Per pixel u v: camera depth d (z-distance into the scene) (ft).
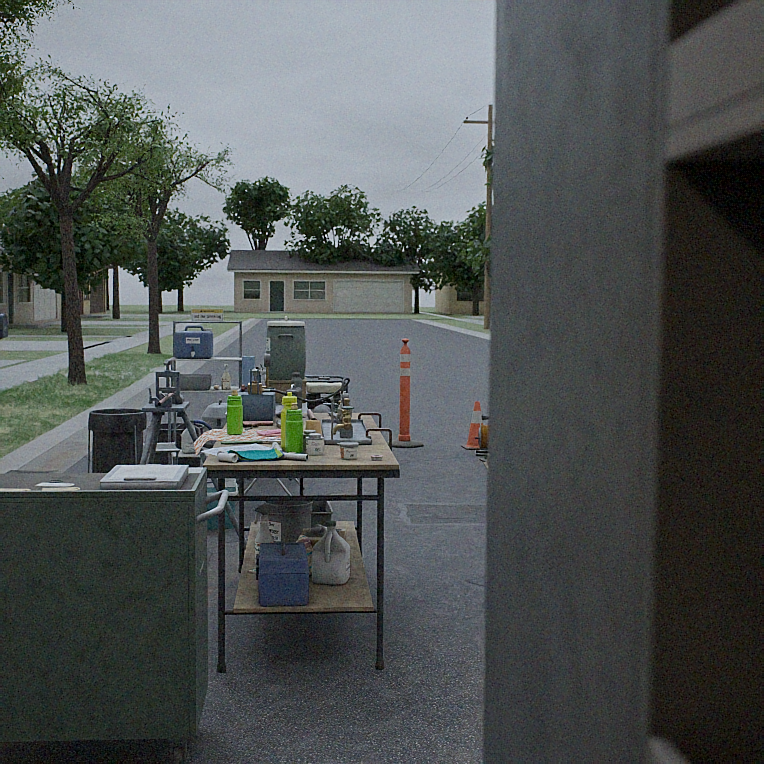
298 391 24.979
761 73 1.386
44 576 11.159
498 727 3.196
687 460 1.797
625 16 1.966
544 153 2.614
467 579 19.431
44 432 38.601
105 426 22.917
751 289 1.782
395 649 15.600
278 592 14.545
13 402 48.264
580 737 2.267
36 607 11.178
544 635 2.601
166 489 11.397
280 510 17.461
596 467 2.150
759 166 1.767
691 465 1.798
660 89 1.774
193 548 11.243
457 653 15.449
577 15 2.306
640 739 1.870
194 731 11.395
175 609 11.280
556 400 2.486
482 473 30.803
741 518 1.811
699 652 1.825
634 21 1.913
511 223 3.018
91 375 62.676
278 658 15.178
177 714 11.368
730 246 1.774
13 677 11.219
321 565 15.642
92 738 11.326
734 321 1.784
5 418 41.753
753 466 1.806
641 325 1.870
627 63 1.953
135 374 62.108
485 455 34.019
